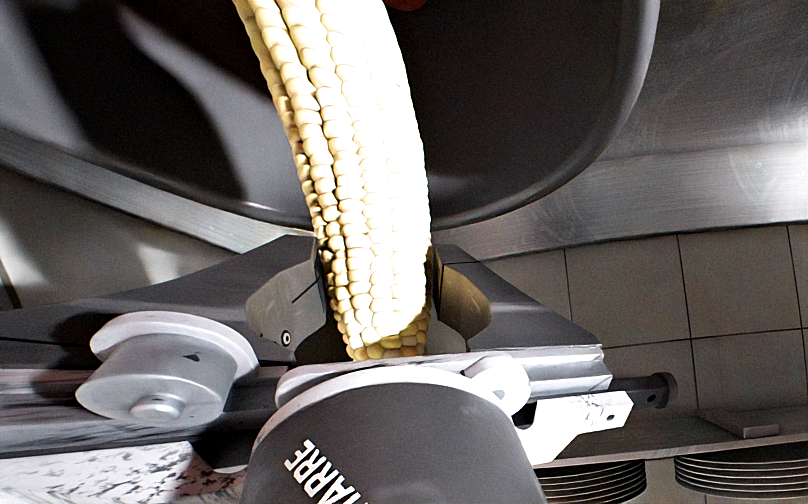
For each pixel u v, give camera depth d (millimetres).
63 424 56
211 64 230
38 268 338
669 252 625
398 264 125
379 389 58
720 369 631
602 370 113
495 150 283
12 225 334
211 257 444
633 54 160
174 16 222
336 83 111
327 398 55
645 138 547
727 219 591
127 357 53
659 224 602
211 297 81
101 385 51
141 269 387
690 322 630
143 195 391
